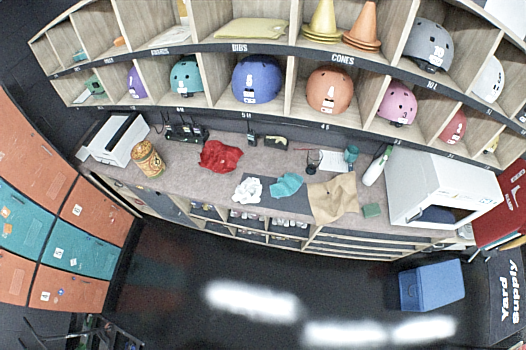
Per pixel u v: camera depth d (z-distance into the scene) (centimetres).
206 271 155.9
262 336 125.7
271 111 68.4
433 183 61.1
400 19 34.7
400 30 35.5
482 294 120.7
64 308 72.8
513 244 72.1
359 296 143.1
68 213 91.2
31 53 55.7
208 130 127.2
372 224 91.5
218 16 53.6
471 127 59.3
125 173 106.7
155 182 103.6
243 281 152.6
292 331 128.3
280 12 60.8
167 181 104.2
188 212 137.1
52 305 62.9
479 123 54.1
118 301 128.6
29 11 37.4
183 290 144.3
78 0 48.7
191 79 67.0
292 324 131.9
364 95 65.1
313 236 117.7
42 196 69.6
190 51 50.1
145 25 51.5
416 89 69.7
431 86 42.8
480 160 58.9
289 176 103.0
